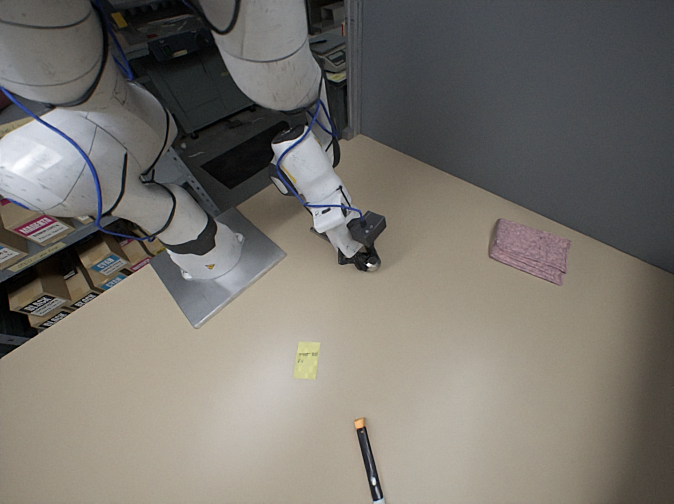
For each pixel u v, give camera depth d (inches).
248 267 23.74
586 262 23.34
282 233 27.01
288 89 11.15
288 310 21.75
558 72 18.85
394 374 18.43
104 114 11.58
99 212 12.56
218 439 16.57
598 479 14.71
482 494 14.53
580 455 15.36
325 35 55.78
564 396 17.20
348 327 20.64
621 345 18.97
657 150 17.97
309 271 24.02
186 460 16.00
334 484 15.04
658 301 20.87
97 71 9.30
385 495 14.67
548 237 24.31
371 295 22.26
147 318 21.85
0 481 15.78
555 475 14.88
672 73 15.42
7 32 7.13
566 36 17.40
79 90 9.22
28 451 16.63
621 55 16.30
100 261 35.50
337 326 20.73
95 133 11.90
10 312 38.45
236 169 90.42
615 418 16.37
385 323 20.71
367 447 15.25
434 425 16.54
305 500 14.69
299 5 8.94
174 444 16.52
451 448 15.81
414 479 15.03
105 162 12.24
